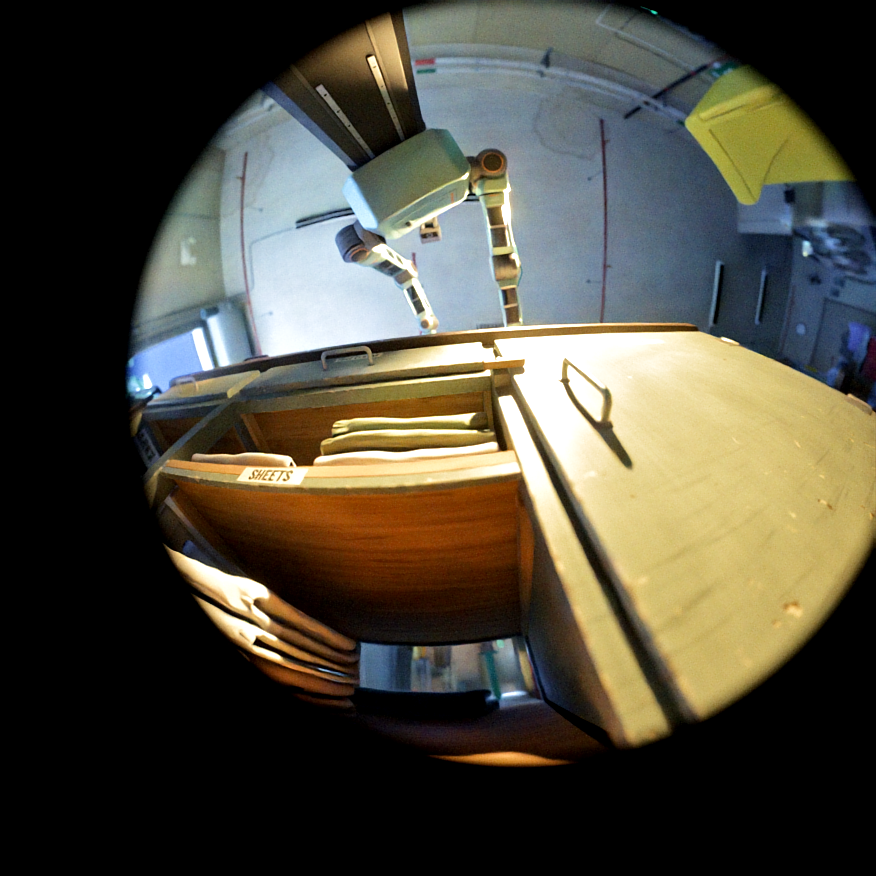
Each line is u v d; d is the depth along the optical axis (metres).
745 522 0.126
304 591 0.300
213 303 1.706
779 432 0.214
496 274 0.795
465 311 2.934
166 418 0.262
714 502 0.151
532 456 0.250
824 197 0.800
